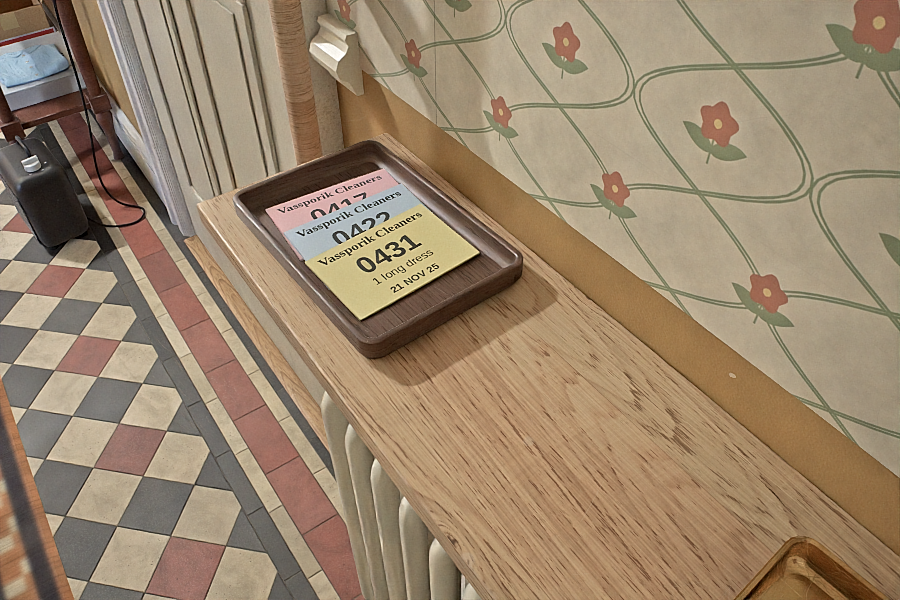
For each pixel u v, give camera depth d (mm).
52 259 1793
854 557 357
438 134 575
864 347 326
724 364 411
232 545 1245
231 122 1085
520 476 393
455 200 574
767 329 371
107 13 1481
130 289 1712
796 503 380
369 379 443
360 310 474
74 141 2190
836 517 373
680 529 370
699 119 351
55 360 1550
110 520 1277
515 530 370
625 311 469
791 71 299
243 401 1471
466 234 532
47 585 1183
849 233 308
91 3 1721
